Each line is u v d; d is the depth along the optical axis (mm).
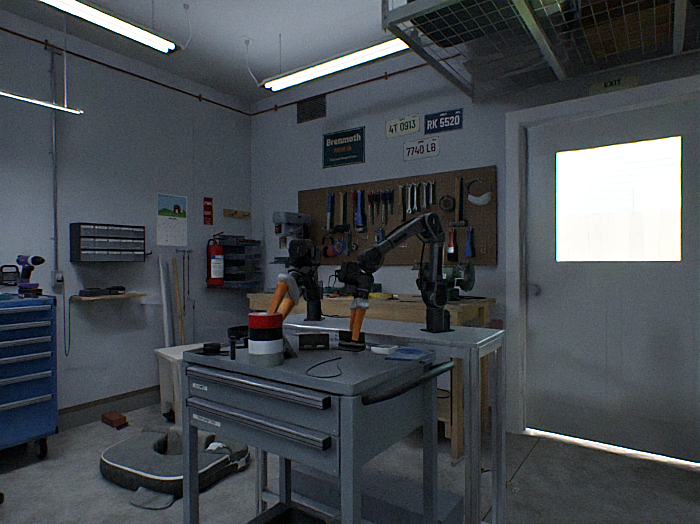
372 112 3564
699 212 2434
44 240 2941
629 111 2619
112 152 3303
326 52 3350
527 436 2874
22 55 2840
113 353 3311
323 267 3883
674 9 1974
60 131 3019
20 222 2832
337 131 3771
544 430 2918
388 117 3477
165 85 3628
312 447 1068
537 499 2117
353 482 1001
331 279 3832
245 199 4352
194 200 3878
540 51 2407
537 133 2921
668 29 2185
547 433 2911
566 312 2828
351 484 1001
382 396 997
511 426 2936
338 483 1787
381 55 2615
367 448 1103
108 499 2140
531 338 2959
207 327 3992
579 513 1998
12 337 2400
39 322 2482
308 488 1865
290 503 1740
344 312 2960
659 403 2547
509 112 2919
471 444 1402
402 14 1975
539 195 2919
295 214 3631
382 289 3529
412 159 3355
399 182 3398
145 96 3512
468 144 3099
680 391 2490
